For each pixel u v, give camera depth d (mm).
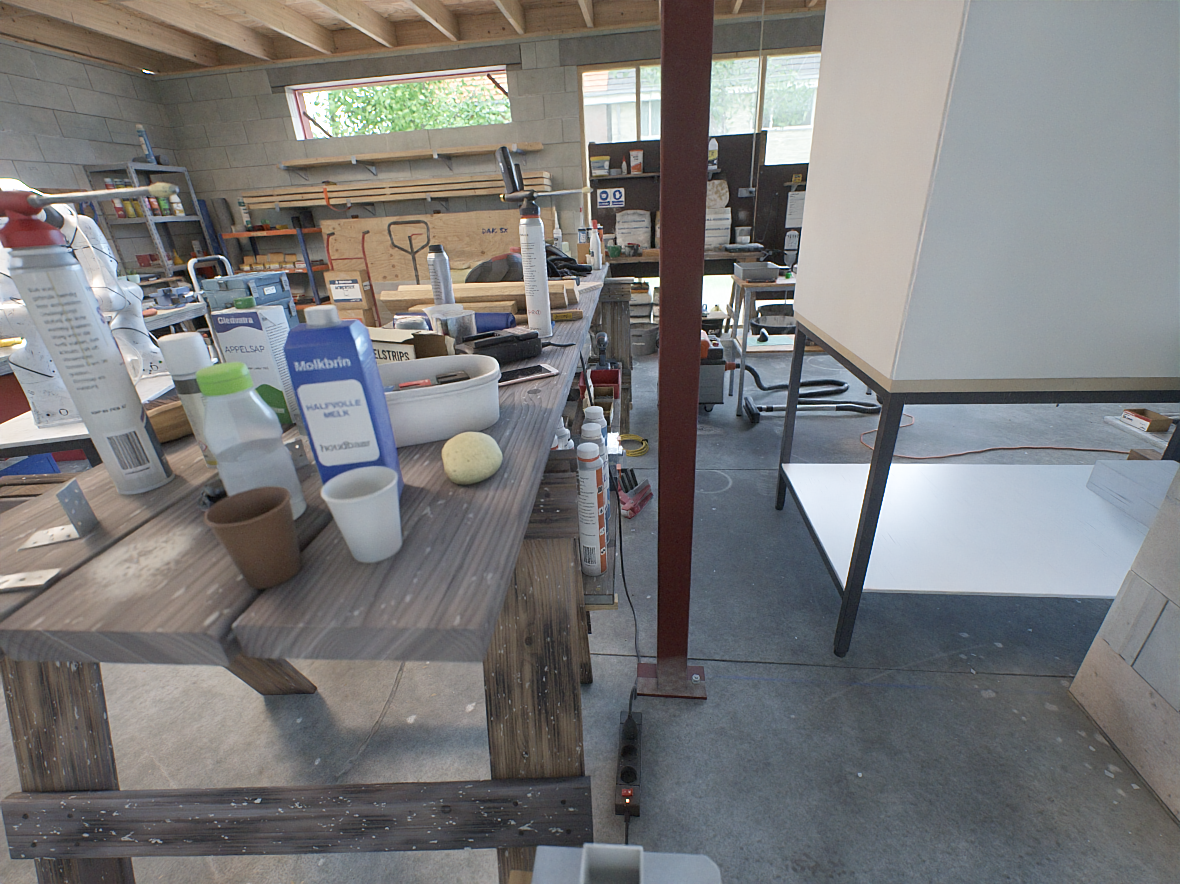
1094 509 1684
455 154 4774
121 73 4620
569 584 794
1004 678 1377
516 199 1305
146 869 1058
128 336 2067
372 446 568
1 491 830
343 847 817
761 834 1067
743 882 992
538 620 800
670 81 804
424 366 905
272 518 464
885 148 1121
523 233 1299
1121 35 823
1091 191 919
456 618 439
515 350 1174
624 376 2895
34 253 561
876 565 1486
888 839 1046
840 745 1233
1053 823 1054
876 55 1163
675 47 784
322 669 1523
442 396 760
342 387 537
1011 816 1071
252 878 1036
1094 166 902
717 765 1205
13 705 824
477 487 649
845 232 1357
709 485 2410
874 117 1176
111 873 851
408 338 955
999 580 1401
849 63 1322
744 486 2386
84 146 4323
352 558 525
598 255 2894
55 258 573
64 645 456
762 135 4543
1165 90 846
